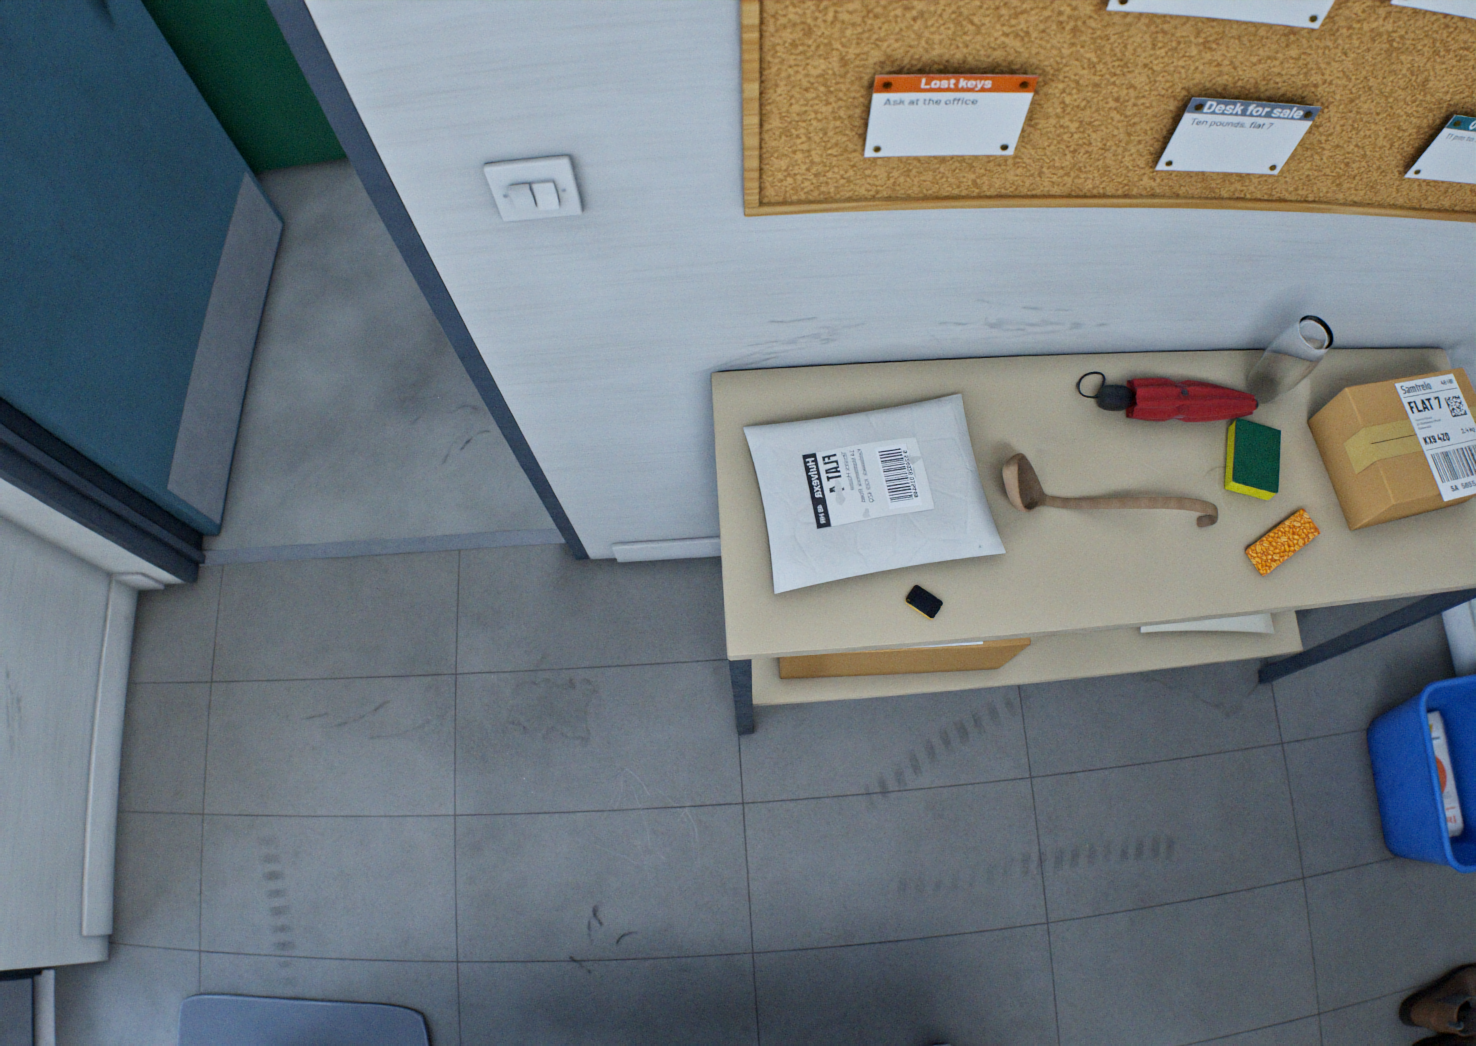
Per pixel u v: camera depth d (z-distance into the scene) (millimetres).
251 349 2186
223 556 2021
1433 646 1911
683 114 813
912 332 1207
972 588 1154
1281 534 1159
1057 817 1808
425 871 1781
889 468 1156
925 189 922
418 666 1932
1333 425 1173
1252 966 1684
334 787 1840
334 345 2215
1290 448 1219
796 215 965
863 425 1183
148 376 1742
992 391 1251
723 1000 1694
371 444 2117
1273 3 661
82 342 1518
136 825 1801
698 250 1013
